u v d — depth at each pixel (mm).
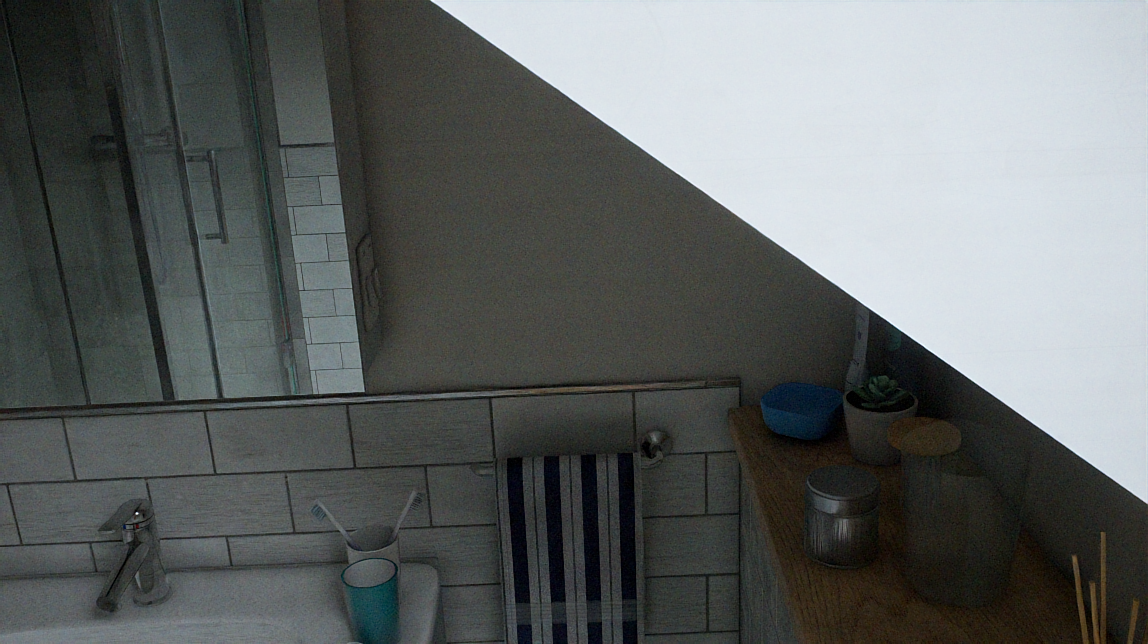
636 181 1411
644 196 1418
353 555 1428
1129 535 947
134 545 1462
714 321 1475
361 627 1362
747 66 402
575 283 1456
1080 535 1044
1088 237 424
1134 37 399
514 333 1480
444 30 1347
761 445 1393
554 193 1416
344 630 1427
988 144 412
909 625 1017
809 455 1360
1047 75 404
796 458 1353
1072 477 1056
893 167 415
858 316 1433
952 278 430
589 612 1518
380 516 1562
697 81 404
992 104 407
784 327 1479
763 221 422
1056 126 410
